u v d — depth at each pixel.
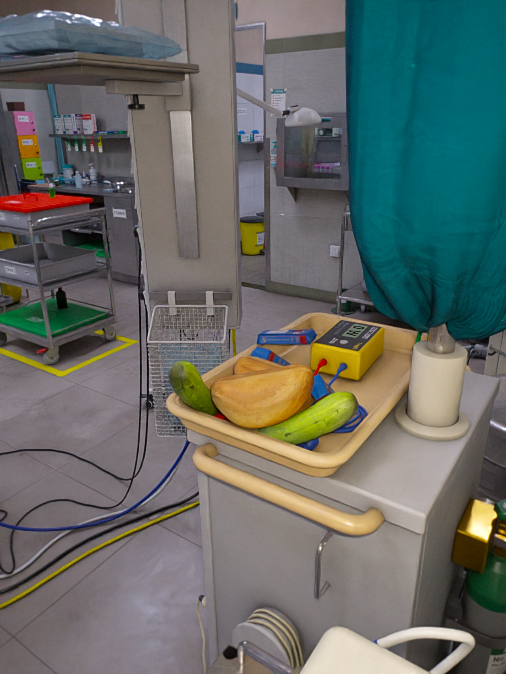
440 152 0.531
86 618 1.671
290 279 4.626
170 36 1.414
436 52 0.508
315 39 3.833
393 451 0.792
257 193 6.411
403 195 0.570
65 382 3.185
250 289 4.859
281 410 0.735
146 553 1.918
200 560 1.884
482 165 0.521
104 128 5.297
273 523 0.846
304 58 3.923
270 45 4.039
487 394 0.949
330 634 0.461
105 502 2.178
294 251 4.511
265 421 0.743
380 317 4.131
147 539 1.982
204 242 1.631
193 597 1.738
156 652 1.561
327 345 0.996
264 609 0.914
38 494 2.231
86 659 1.544
